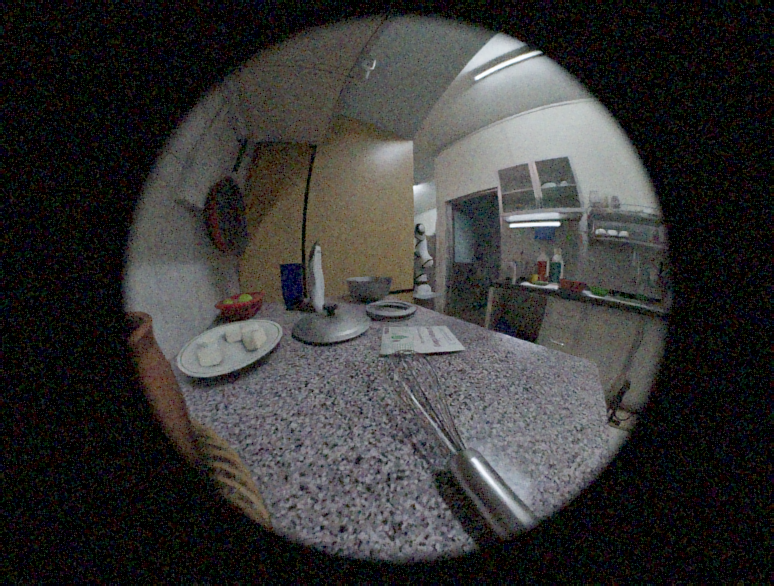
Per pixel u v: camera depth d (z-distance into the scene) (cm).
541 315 120.8
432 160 241.3
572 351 60.3
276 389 10.8
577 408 5.1
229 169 19.2
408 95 40.7
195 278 14.8
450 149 186.7
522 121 78.1
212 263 21.6
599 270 62.0
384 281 47.4
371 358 19.2
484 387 12.6
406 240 80.3
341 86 15.7
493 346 20.7
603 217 44.6
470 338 24.2
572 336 62.2
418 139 181.8
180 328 8.8
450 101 93.8
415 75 28.7
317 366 16.2
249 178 32.4
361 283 45.0
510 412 8.6
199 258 15.9
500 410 9.2
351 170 56.5
